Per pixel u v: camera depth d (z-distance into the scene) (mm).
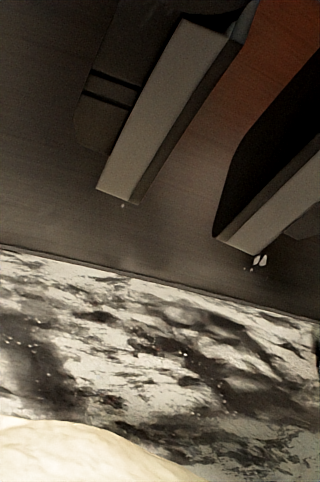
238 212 75
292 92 71
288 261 553
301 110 65
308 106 63
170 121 60
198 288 519
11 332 302
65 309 360
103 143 72
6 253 395
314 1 383
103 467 189
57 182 392
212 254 503
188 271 502
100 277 438
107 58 57
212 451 293
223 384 371
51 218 407
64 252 431
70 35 324
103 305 393
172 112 59
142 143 65
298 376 451
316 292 600
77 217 418
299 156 61
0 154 356
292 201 69
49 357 299
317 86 62
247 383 391
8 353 282
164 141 64
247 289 549
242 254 519
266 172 69
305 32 400
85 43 333
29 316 328
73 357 311
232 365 407
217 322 473
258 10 370
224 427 321
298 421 375
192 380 355
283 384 421
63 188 397
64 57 333
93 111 66
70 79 346
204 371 375
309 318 619
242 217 75
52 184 391
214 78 53
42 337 314
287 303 588
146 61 56
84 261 444
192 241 484
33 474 173
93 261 449
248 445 316
